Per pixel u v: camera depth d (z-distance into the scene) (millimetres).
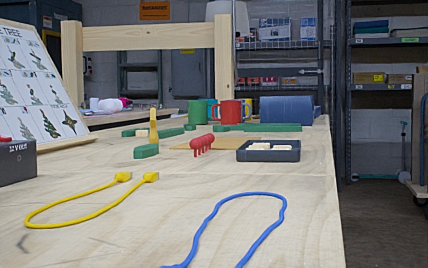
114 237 458
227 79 2930
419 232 3362
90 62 5829
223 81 2935
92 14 5934
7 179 723
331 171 819
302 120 1882
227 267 376
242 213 543
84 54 5720
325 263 382
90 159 1009
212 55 4816
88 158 1025
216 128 1653
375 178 5458
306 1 5508
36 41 1344
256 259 393
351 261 2811
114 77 5939
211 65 4824
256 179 753
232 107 1927
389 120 5442
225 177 775
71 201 615
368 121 5481
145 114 2362
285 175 786
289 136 1467
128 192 647
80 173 832
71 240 450
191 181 744
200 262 388
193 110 2035
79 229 486
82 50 3161
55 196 646
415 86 3831
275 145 1013
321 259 391
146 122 2272
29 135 1100
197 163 932
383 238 3239
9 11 4973
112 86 5951
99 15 5920
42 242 445
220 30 2918
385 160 5478
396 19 5361
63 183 740
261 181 736
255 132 1629
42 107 1207
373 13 5397
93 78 5984
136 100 5914
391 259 2833
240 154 936
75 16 5622
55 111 1254
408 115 5406
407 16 5340
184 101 5814
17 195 655
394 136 5445
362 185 5065
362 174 5311
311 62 5542
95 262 390
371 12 5403
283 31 5281
